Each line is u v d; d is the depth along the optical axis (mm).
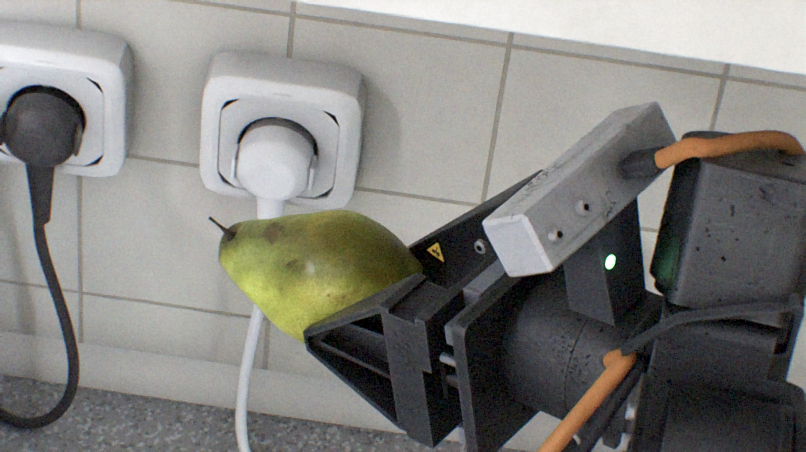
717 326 789
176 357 1228
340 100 1057
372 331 894
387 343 862
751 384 791
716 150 783
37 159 1069
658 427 778
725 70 1046
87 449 1197
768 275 781
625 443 734
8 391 1223
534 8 620
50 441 1199
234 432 1217
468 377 845
